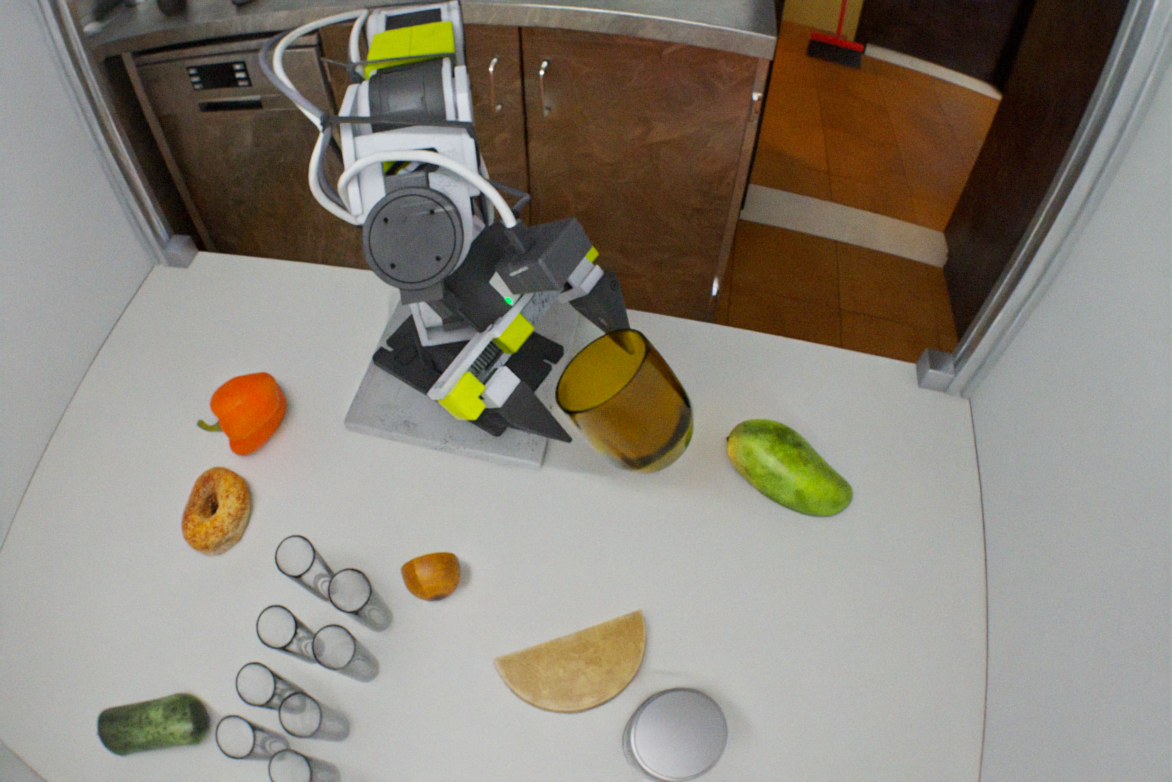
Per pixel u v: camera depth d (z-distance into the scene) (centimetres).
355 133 36.6
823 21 271.5
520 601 58.3
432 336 64.1
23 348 60.8
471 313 43.1
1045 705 39.2
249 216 158.5
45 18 48.2
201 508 60.0
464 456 67.0
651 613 57.4
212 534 58.0
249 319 78.2
